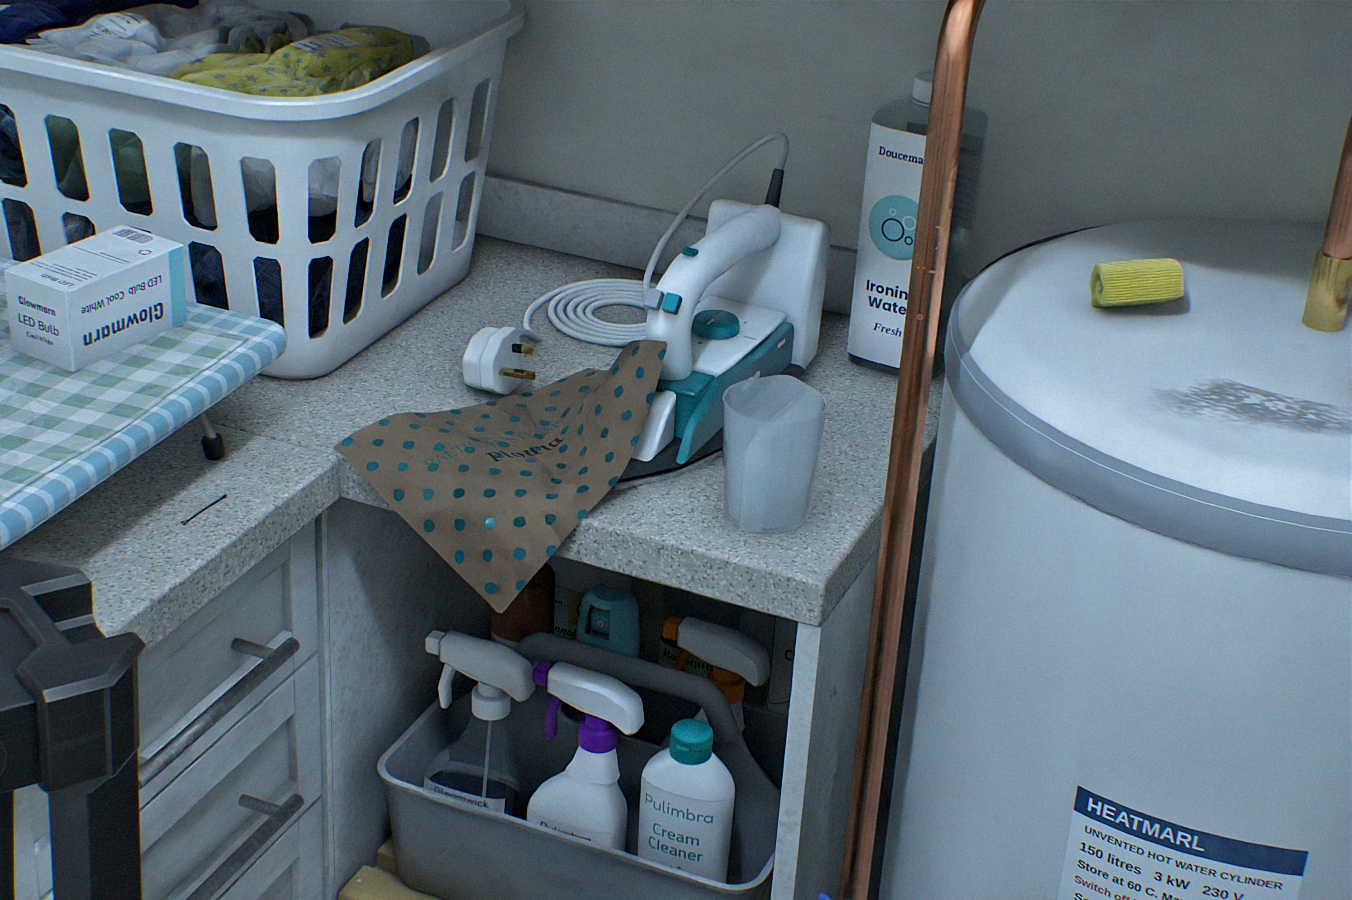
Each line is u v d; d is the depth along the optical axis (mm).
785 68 1835
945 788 1523
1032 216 1800
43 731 719
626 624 1812
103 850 790
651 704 1929
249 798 1633
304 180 1608
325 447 1618
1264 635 1296
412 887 1824
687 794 1700
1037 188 1788
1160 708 1346
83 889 800
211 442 1579
